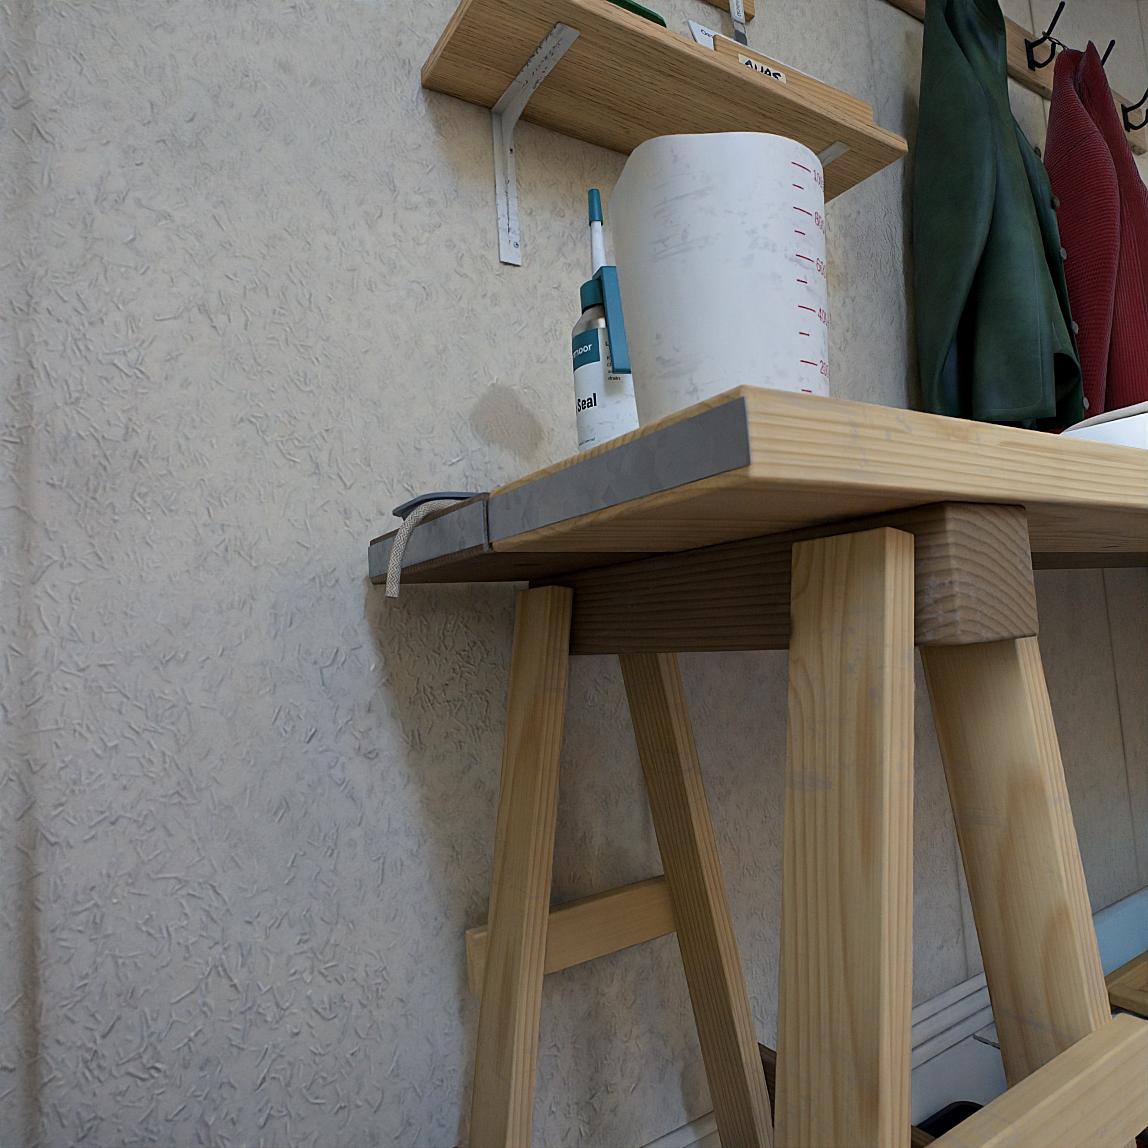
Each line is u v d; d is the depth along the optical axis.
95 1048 0.560
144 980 0.580
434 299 0.769
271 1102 0.617
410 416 0.743
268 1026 0.622
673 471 0.337
